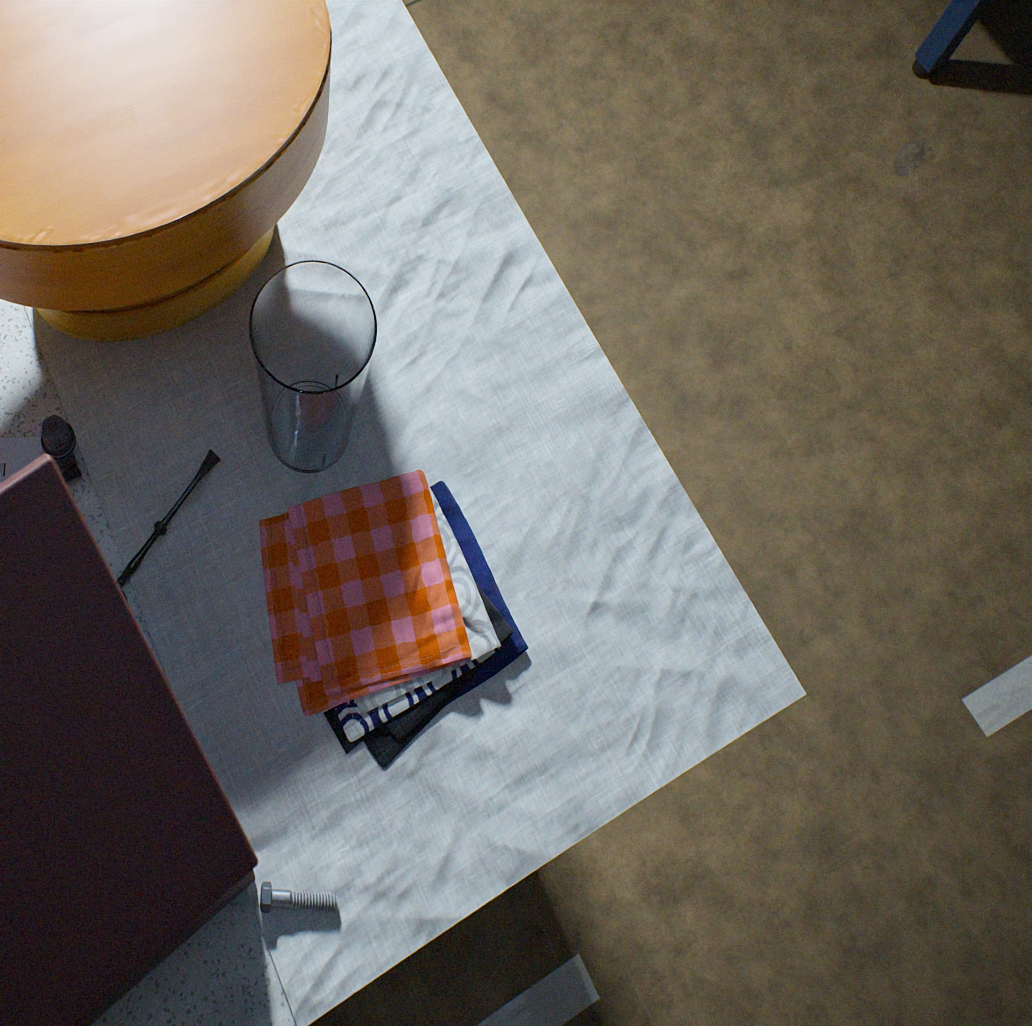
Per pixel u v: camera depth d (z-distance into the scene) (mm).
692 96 1990
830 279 1863
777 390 1785
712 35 2040
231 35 735
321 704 772
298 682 779
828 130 1972
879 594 1669
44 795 498
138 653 509
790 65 2021
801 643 1638
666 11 2057
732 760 1573
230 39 734
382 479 838
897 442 1760
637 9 2057
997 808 1566
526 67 2002
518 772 764
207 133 706
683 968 1475
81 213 681
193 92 717
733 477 1728
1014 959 1499
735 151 1950
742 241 1884
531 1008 1450
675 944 1485
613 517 834
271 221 755
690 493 1716
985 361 1816
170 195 688
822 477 1734
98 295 720
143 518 820
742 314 1834
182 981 712
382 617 782
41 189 686
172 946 687
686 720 782
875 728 1598
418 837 747
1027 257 1889
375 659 772
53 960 501
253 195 712
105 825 507
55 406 852
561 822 754
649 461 852
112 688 506
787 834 1541
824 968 1484
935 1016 1470
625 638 801
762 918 1501
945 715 1609
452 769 763
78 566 499
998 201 1928
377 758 763
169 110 711
